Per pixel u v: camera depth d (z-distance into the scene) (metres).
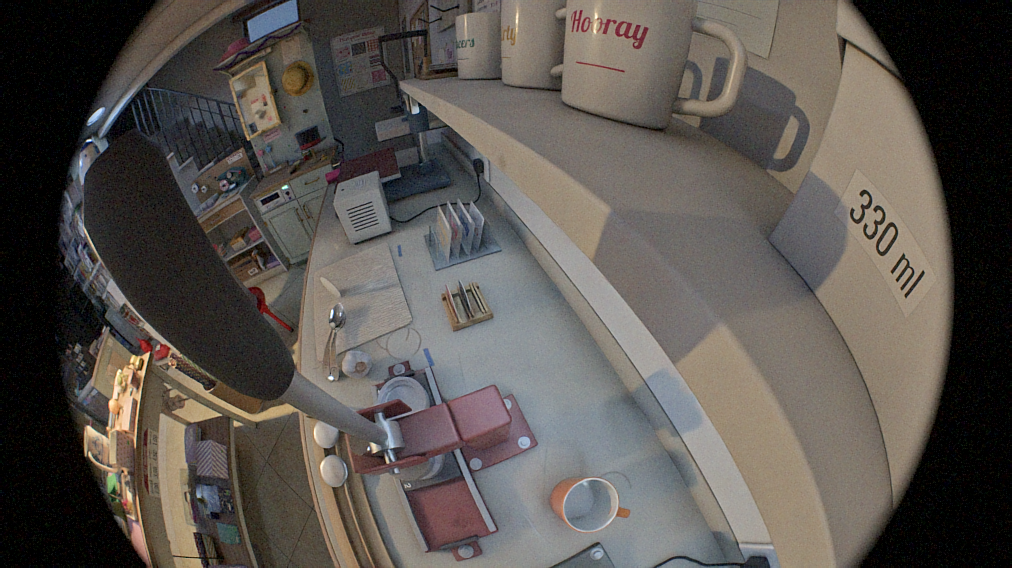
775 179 0.116
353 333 0.489
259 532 0.528
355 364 0.400
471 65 0.243
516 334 0.506
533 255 0.647
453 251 0.644
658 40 0.072
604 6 0.068
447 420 0.214
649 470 0.324
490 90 0.179
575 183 0.061
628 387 0.421
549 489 0.320
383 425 0.179
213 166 1.028
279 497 0.737
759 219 0.061
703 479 0.253
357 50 1.607
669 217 0.053
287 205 1.427
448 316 0.521
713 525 0.214
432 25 0.770
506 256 0.648
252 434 0.932
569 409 0.408
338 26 1.288
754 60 0.085
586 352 0.480
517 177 0.089
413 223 0.740
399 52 1.839
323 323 0.500
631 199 0.057
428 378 0.421
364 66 1.786
